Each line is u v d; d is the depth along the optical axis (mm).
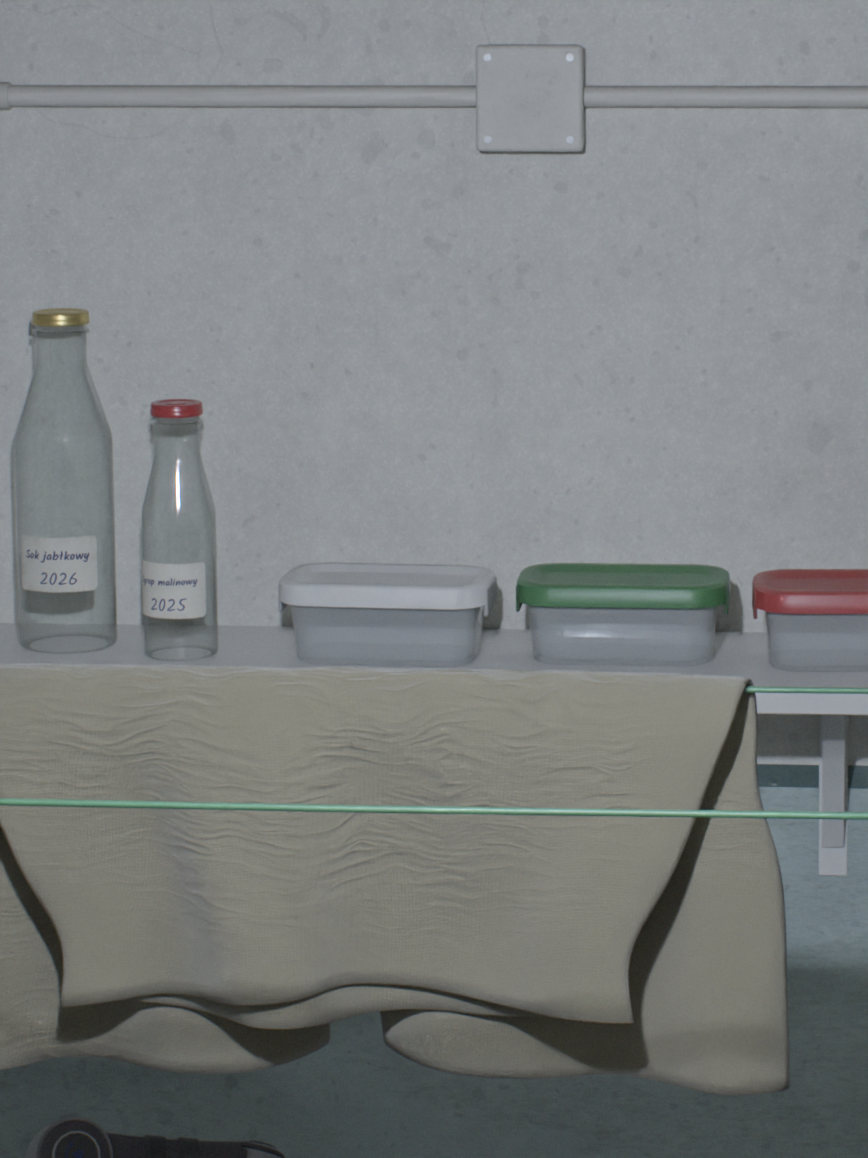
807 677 2677
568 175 2802
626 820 2025
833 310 2802
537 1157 2923
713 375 2817
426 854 2067
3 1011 2113
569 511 2842
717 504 2832
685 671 2700
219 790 2048
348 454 2849
